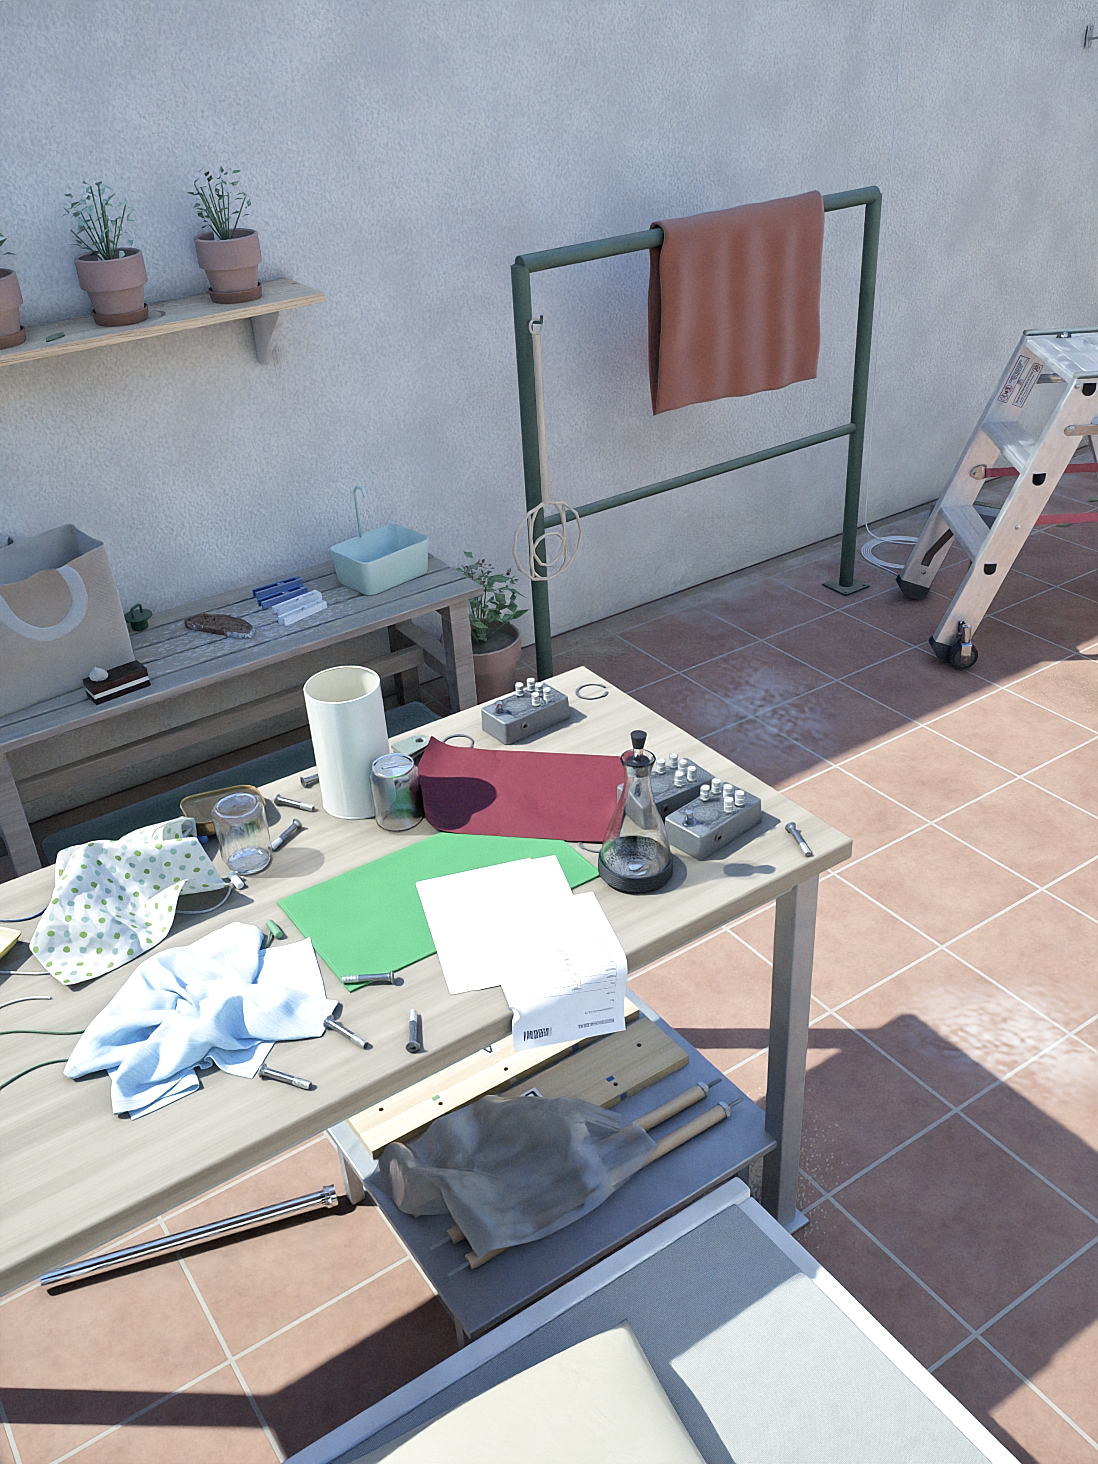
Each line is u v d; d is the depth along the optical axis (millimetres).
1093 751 3148
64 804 3163
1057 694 3382
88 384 2788
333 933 1550
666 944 1529
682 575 4005
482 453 3416
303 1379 1881
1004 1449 1433
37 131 2538
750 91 3416
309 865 1673
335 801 1746
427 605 3001
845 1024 2422
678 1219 1696
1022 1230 2026
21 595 2591
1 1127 1324
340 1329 1945
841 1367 1516
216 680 2775
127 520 2958
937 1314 1913
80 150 2593
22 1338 1962
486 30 2954
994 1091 2266
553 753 1867
